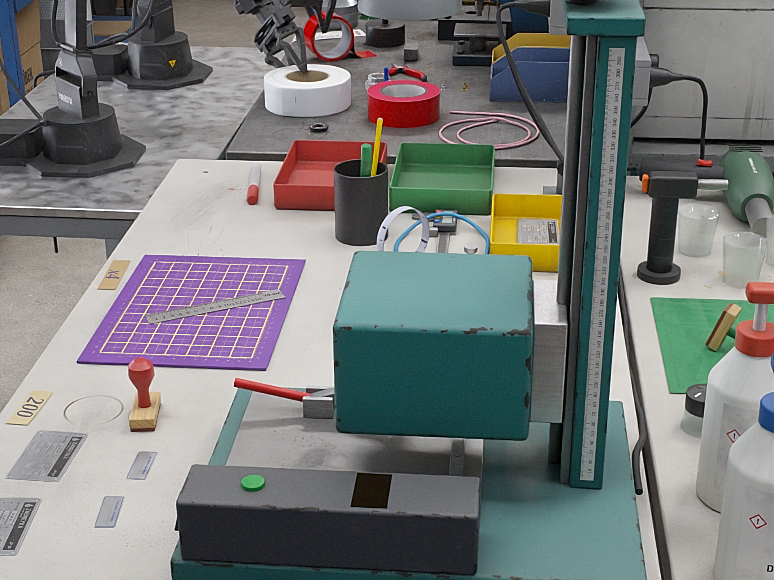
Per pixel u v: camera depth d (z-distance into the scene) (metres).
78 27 2.189
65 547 1.175
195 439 1.338
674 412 1.477
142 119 2.491
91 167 2.226
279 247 1.781
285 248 1.777
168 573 1.140
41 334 3.393
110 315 1.588
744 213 1.944
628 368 1.470
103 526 1.203
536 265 1.697
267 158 2.137
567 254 1.125
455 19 2.742
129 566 1.150
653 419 1.463
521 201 1.849
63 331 1.559
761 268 1.827
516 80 2.008
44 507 1.232
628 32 0.993
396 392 1.116
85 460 1.304
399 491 1.077
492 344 1.088
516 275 1.178
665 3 2.137
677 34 2.157
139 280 1.678
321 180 2.004
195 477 1.098
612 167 1.046
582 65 1.053
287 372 1.464
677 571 1.217
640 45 2.010
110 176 2.212
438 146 2.045
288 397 1.289
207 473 1.103
